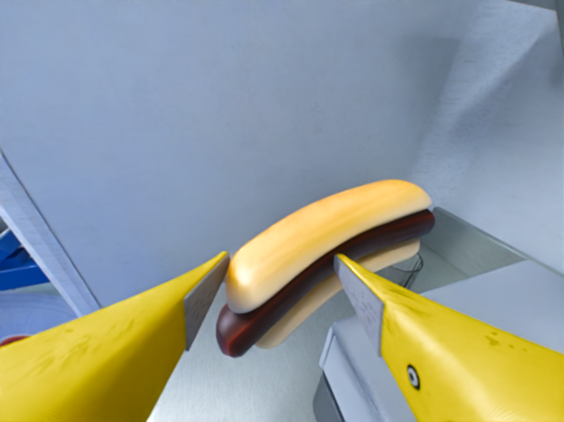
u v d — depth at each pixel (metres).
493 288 0.186
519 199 0.331
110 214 0.300
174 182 0.304
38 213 0.271
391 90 0.335
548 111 0.292
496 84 0.339
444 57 0.334
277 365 0.263
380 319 0.062
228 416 0.222
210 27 0.231
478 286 0.187
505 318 0.162
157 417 0.220
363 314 0.075
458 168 0.406
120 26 0.210
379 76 0.317
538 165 0.307
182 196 0.318
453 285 0.187
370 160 0.393
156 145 0.273
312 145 0.341
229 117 0.283
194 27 0.227
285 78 0.280
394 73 0.322
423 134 0.400
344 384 0.148
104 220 0.301
